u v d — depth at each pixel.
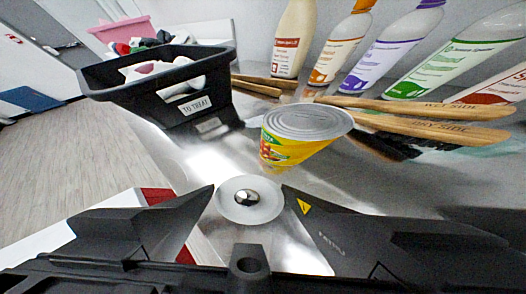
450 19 0.191
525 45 0.173
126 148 1.547
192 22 0.547
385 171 0.156
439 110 0.158
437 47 0.217
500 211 0.118
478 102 0.167
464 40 0.144
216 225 0.147
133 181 1.209
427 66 0.175
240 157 0.204
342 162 0.172
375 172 0.157
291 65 0.310
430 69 0.174
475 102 0.169
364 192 0.145
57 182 1.354
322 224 0.062
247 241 0.133
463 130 0.131
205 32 0.527
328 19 0.275
